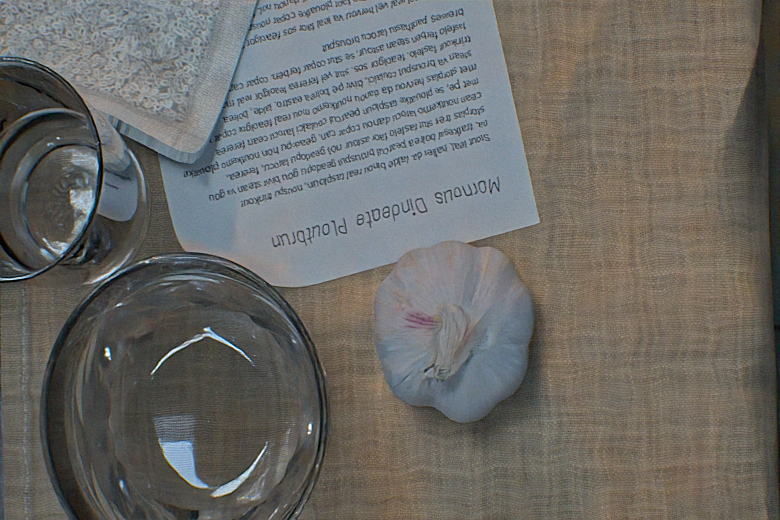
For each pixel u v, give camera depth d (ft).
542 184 2.439
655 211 2.434
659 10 2.441
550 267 2.436
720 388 2.420
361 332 2.433
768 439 2.441
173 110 2.406
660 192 2.434
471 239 2.435
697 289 2.424
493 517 2.425
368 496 2.426
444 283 2.304
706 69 2.434
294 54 2.444
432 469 2.427
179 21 2.433
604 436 2.428
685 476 2.421
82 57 2.423
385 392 2.431
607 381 2.431
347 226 2.436
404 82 2.442
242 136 2.440
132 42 2.430
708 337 2.422
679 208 2.430
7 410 2.431
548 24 2.446
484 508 2.426
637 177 2.438
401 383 2.329
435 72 2.442
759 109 2.460
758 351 2.433
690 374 2.423
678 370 2.425
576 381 2.431
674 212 2.430
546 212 2.438
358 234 2.436
